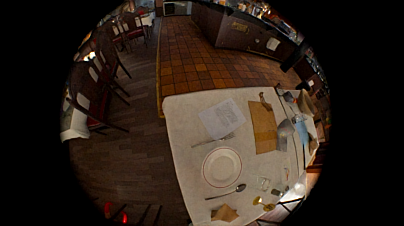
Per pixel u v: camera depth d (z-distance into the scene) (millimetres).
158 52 1625
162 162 1002
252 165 373
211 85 1424
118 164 902
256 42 1519
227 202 306
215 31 1460
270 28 1044
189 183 327
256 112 465
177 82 1382
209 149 384
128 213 658
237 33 1380
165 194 869
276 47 1626
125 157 952
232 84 1486
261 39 1472
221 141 400
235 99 480
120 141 1008
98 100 559
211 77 1483
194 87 1378
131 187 829
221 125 423
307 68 1777
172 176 959
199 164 360
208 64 1592
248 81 1571
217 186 319
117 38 1171
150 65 1473
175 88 1343
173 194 881
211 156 361
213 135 403
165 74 1419
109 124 716
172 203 834
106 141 969
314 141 406
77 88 287
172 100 434
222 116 438
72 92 244
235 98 482
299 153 412
